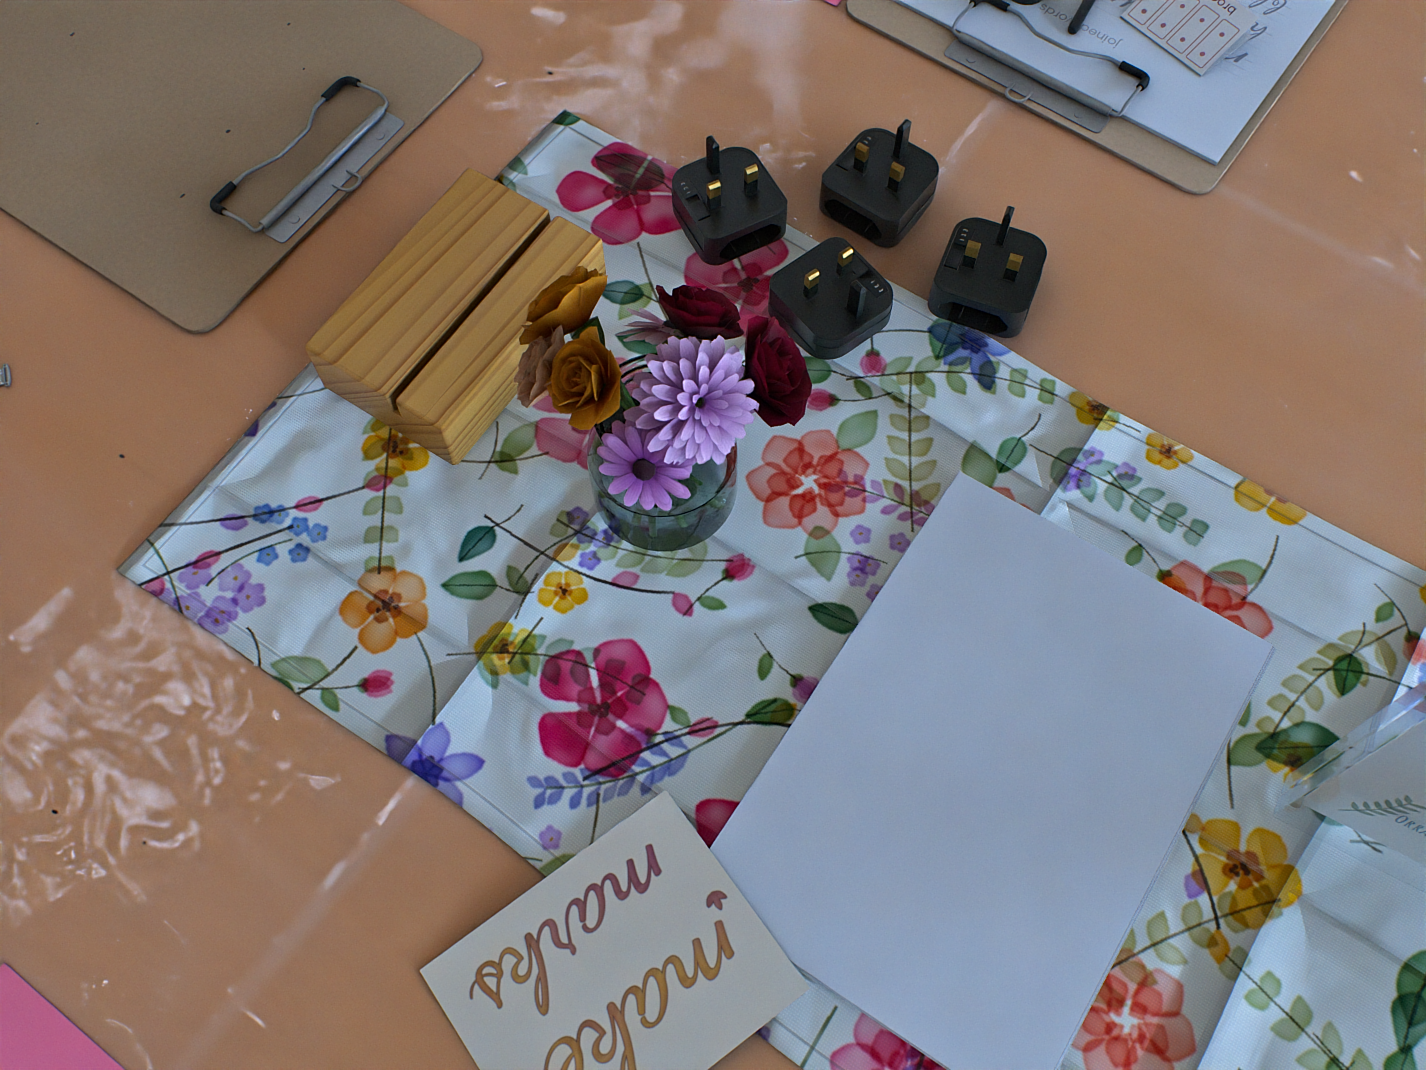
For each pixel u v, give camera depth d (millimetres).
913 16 807
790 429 689
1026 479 676
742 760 615
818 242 738
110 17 812
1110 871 588
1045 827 596
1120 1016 567
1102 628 636
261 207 750
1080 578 647
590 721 624
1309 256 734
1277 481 675
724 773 613
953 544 656
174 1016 571
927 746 612
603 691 630
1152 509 667
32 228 746
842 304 693
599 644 640
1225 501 669
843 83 789
